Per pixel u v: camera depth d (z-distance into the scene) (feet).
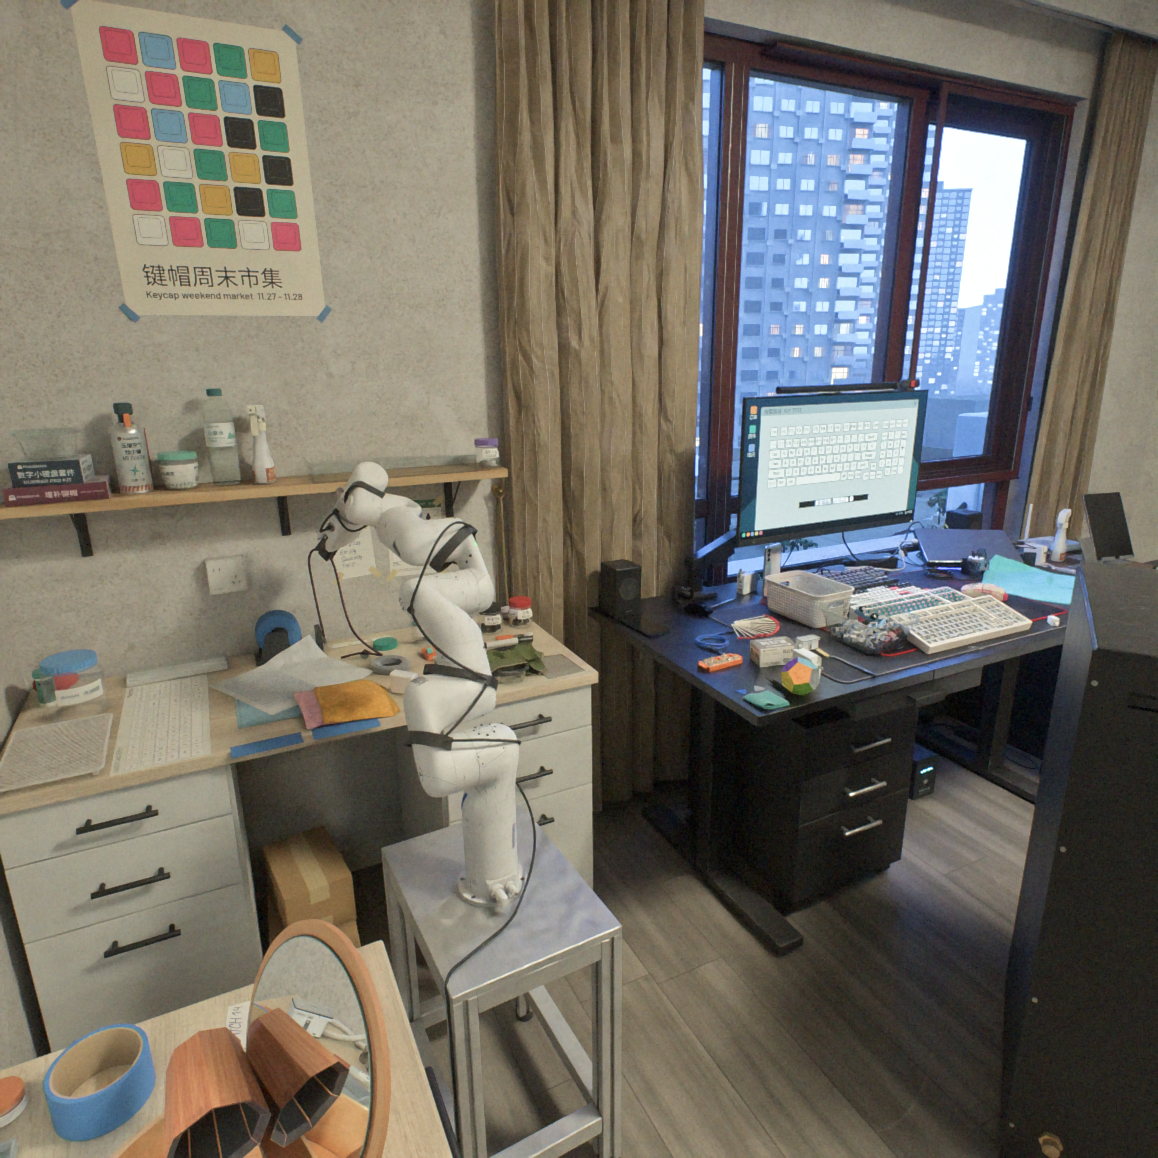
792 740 6.304
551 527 7.157
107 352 5.534
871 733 6.514
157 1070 2.684
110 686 5.788
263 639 6.130
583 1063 4.888
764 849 6.866
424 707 4.071
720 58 7.372
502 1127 4.959
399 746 7.039
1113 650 3.683
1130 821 3.832
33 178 5.119
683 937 6.536
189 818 4.851
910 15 7.917
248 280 5.818
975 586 7.568
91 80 5.128
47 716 5.319
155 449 5.818
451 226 6.387
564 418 7.045
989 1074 5.295
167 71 5.296
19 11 4.894
